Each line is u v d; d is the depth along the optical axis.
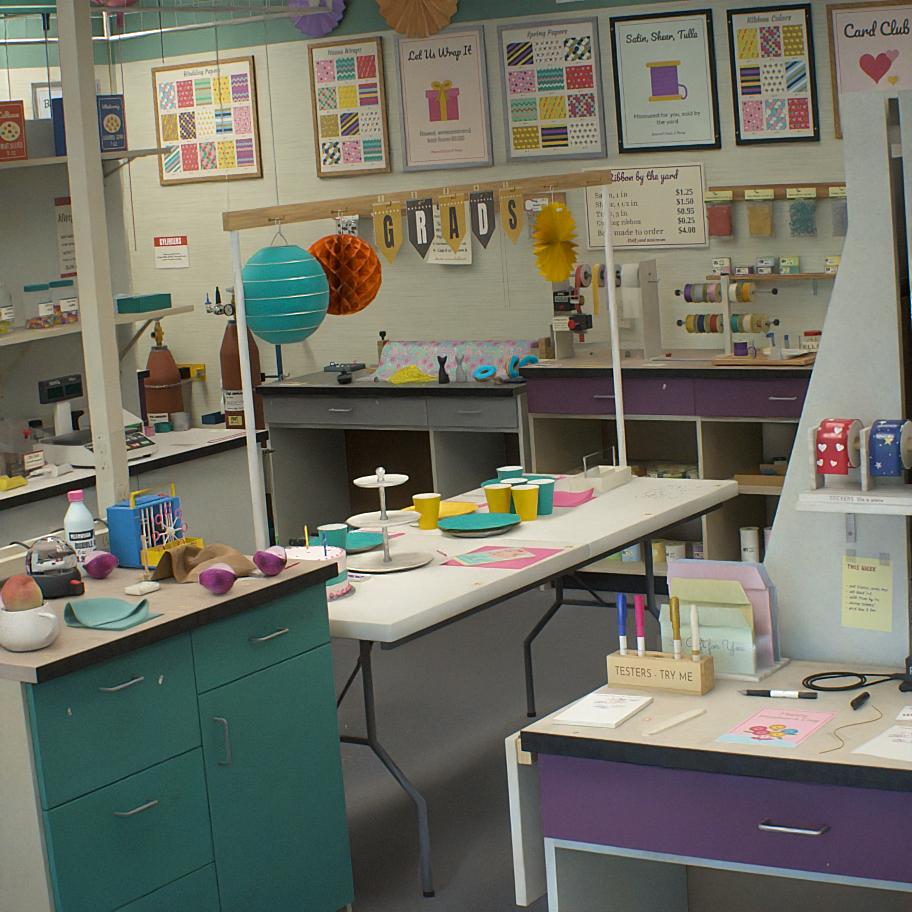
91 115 4.821
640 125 8.262
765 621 3.349
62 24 4.782
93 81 4.822
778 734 3.002
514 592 5.188
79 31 4.774
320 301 4.821
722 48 8.011
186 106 9.540
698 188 8.165
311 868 4.598
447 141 8.781
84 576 4.633
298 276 4.781
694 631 3.250
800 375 7.422
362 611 4.817
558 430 8.312
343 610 4.842
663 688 3.283
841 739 2.950
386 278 9.086
